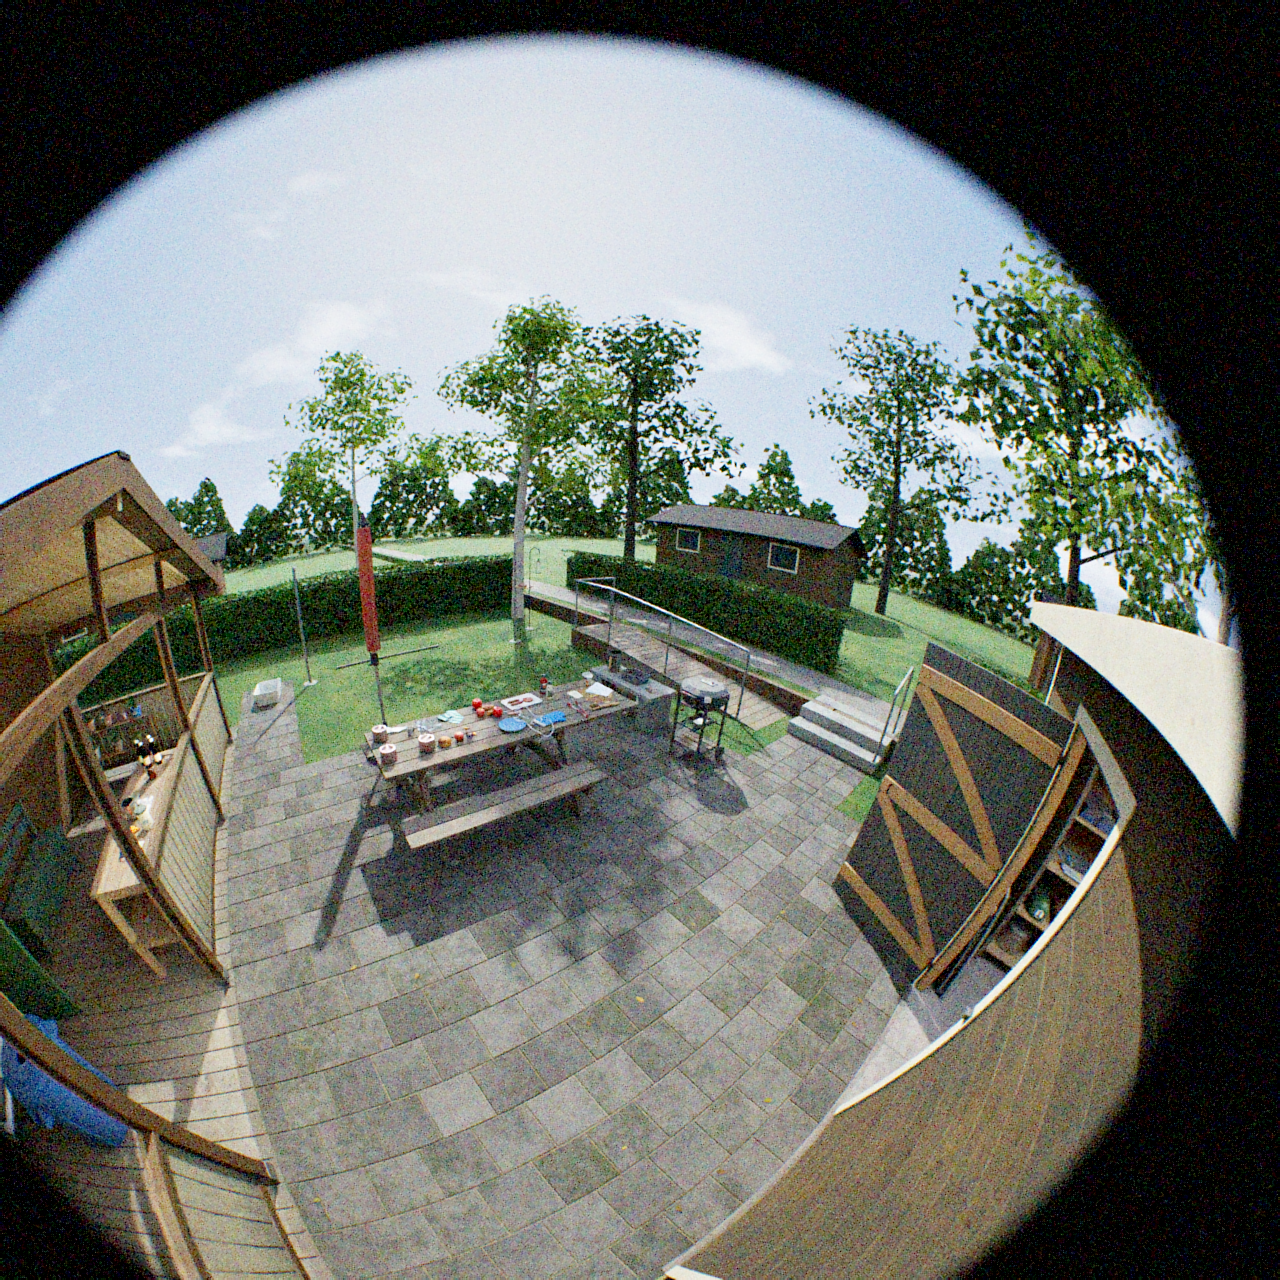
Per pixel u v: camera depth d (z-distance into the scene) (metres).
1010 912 1.640
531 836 3.447
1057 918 0.558
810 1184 0.759
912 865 2.044
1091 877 0.452
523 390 6.695
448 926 2.605
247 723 5.021
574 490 8.754
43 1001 0.896
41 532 0.571
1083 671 0.998
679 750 4.702
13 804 1.640
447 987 2.193
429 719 3.595
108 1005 1.338
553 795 3.210
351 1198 0.952
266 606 7.587
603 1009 2.101
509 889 2.932
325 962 2.220
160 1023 1.440
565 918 2.713
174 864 1.861
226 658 7.405
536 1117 1.512
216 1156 0.673
